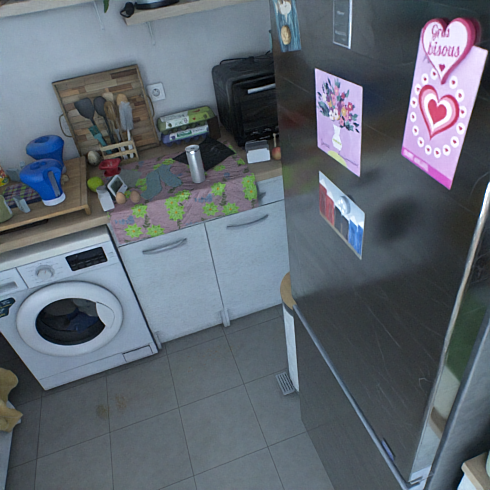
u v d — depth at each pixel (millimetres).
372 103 563
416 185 523
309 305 1140
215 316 2295
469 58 388
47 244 1685
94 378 2156
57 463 1822
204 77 2099
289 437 1780
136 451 1819
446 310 540
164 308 2073
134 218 1708
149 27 1886
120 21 1849
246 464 1714
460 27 381
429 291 565
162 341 2278
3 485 1667
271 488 1630
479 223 440
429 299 570
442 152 460
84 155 2095
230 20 1986
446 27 402
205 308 2162
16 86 1867
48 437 1926
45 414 2024
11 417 1667
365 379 896
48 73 1877
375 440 961
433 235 520
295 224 1047
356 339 877
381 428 890
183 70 2049
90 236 1691
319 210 863
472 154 420
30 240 1629
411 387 699
